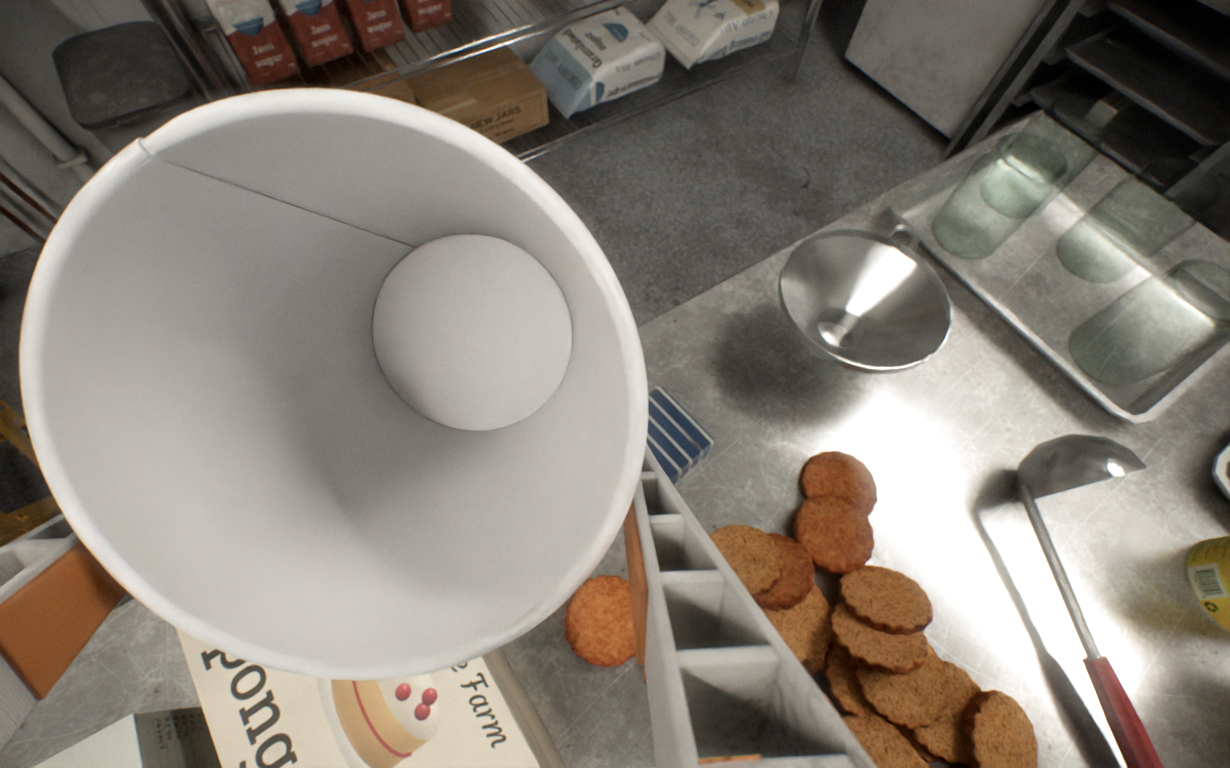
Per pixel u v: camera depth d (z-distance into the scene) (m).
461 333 0.155
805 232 1.772
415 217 0.125
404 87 1.396
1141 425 0.490
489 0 1.677
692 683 0.059
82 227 0.066
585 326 0.118
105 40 1.168
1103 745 0.377
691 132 1.966
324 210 0.102
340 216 0.108
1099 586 0.425
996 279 0.558
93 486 0.075
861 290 0.499
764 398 0.487
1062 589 0.395
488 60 1.656
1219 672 0.401
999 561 0.431
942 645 0.401
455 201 0.110
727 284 0.543
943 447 0.473
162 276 0.082
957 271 0.536
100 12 1.227
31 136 1.324
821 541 0.417
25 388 0.069
